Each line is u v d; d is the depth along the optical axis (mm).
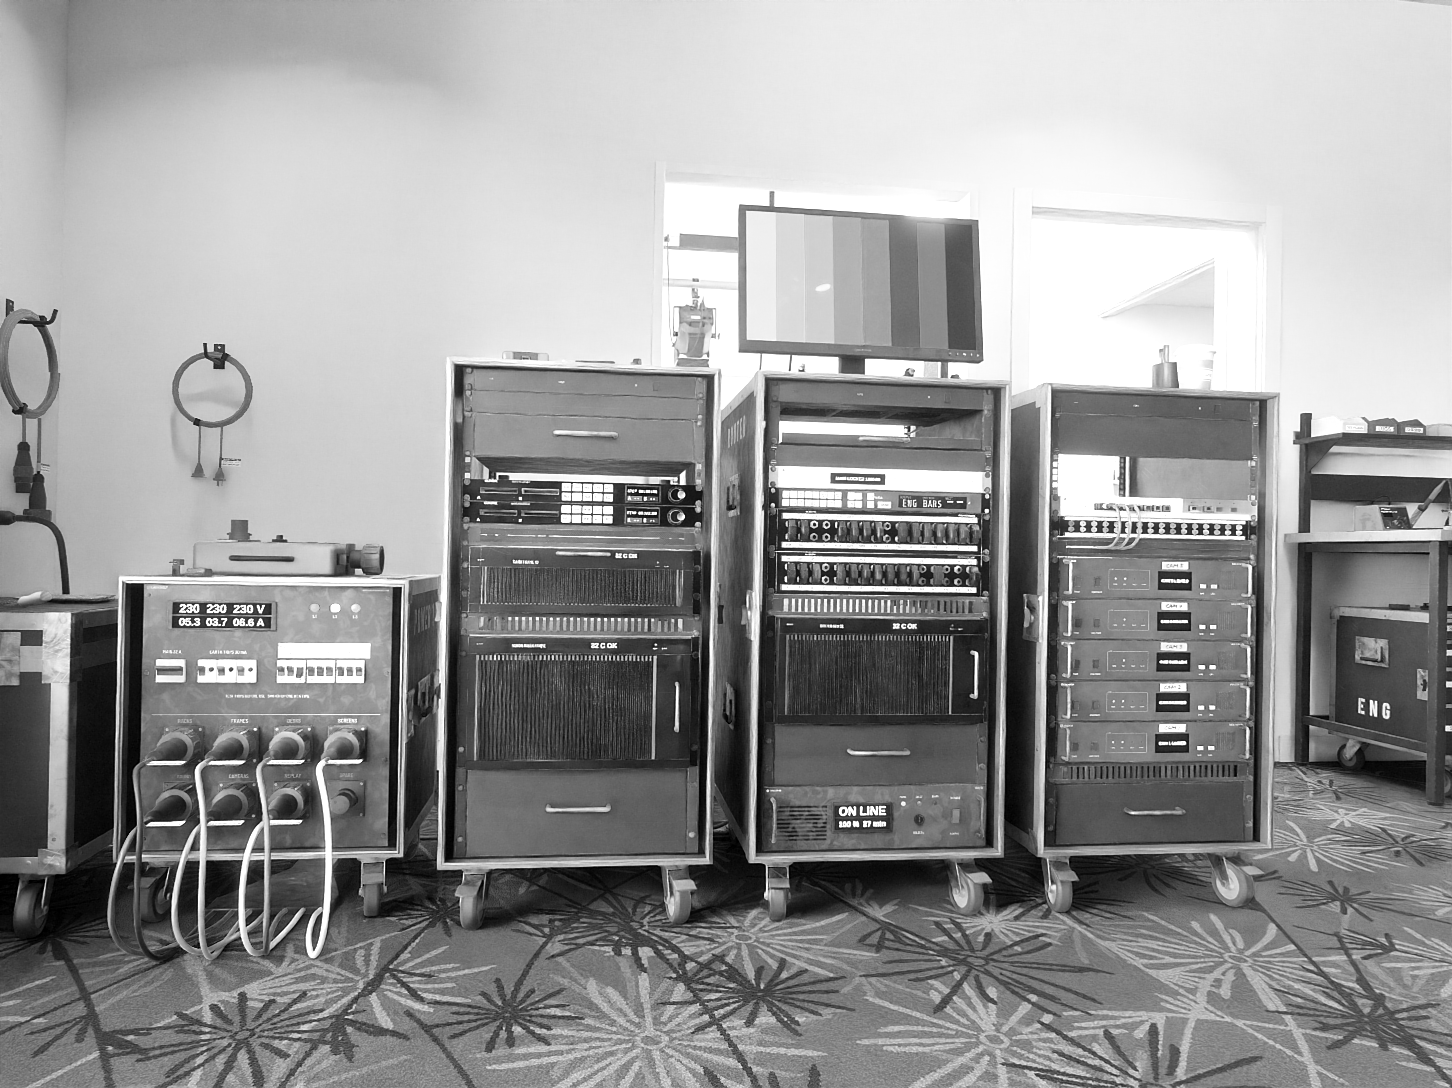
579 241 3543
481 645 1982
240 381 3392
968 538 2145
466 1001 1693
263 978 1767
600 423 2046
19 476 2950
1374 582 3944
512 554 1978
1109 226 5239
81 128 3329
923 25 3712
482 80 3501
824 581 2097
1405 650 3422
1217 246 4304
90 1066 1457
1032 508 2201
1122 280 5101
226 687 2035
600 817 2043
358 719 2069
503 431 2020
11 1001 1658
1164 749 2203
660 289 3568
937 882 2362
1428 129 3984
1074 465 5569
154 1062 1473
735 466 2373
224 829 2034
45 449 3241
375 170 3453
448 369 1981
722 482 2597
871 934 2029
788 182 3657
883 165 3689
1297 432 3855
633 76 3570
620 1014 1657
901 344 2301
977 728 2152
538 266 3524
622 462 2090
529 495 2028
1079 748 2178
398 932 1992
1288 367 3900
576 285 3541
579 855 2050
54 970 1781
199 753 2022
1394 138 3964
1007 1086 1452
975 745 2148
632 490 2054
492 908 2136
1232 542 2230
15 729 1898
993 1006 1712
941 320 2322
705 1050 1542
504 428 2021
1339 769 3752
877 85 3688
